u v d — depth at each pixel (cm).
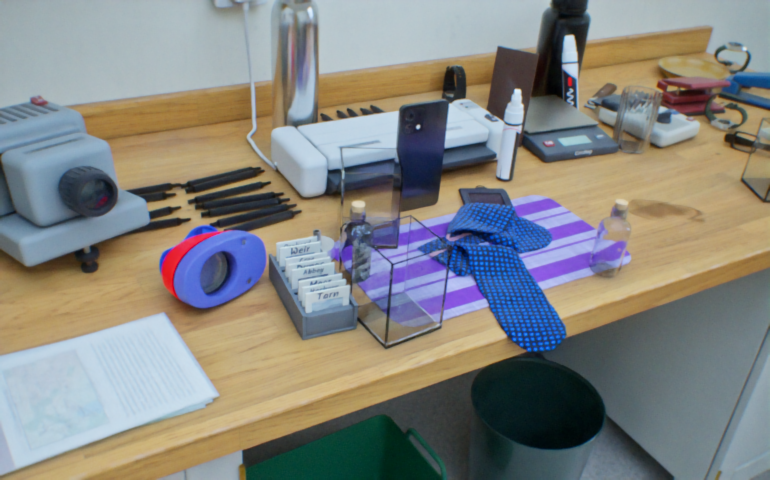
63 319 84.5
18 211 88.0
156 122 126.0
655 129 133.3
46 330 82.8
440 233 104.7
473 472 152.1
